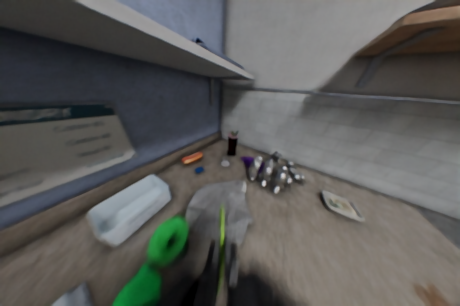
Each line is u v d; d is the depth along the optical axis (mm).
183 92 496
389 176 452
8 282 200
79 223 295
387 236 328
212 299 62
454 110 318
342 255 279
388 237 325
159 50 225
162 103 431
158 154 489
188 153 634
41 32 180
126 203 342
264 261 258
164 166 517
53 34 185
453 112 320
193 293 75
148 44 197
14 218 234
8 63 184
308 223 346
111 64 285
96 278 215
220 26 553
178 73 447
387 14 320
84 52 244
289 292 219
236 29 550
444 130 340
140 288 208
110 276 218
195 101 574
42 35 193
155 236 222
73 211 299
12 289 194
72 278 212
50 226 272
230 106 749
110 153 339
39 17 134
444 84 314
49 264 225
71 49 230
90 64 257
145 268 224
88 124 282
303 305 206
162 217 328
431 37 241
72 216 301
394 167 434
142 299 197
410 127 374
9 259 225
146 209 297
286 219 353
